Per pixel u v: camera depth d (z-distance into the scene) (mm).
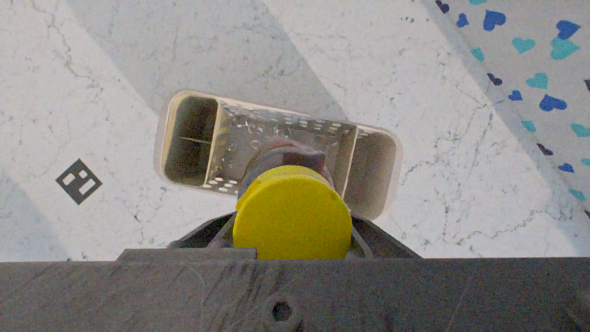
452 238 433
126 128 417
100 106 414
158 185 424
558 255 436
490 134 421
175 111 329
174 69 411
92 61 409
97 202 426
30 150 419
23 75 410
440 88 415
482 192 428
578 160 377
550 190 428
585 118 329
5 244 430
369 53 411
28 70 410
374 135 355
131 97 414
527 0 297
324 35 408
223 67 411
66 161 420
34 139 418
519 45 339
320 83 414
